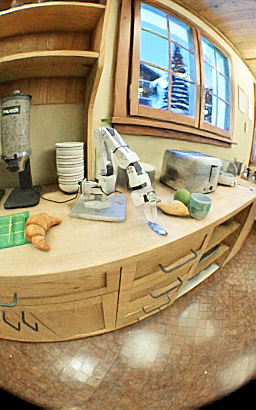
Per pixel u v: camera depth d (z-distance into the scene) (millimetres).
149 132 807
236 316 589
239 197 664
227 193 713
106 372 351
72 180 568
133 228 421
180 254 496
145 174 417
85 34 465
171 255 467
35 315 331
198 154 677
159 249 359
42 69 411
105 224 432
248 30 372
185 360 384
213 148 1144
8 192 574
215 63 822
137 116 760
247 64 972
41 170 671
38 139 613
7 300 255
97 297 386
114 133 428
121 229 414
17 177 626
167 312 806
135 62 609
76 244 341
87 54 361
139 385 243
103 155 432
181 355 434
